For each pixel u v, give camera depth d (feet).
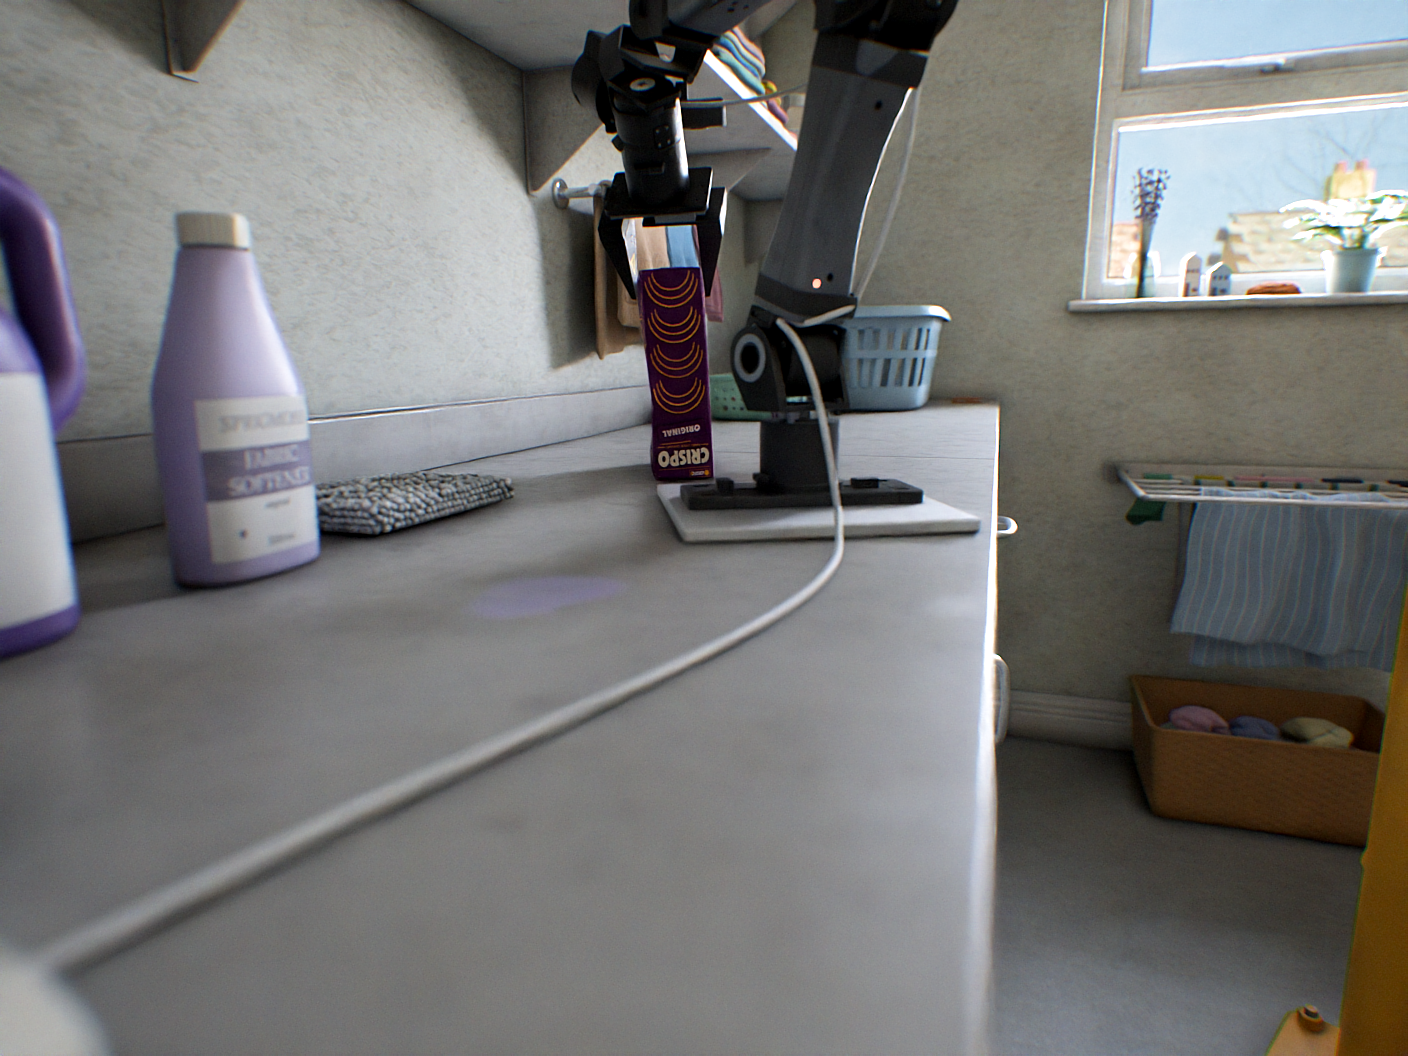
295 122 2.676
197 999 0.594
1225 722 7.135
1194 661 6.319
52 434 1.370
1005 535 3.966
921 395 6.275
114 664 1.243
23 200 1.310
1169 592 7.274
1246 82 6.979
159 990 0.603
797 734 0.990
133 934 0.662
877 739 0.975
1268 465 6.883
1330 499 5.758
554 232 4.235
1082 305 7.006
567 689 1.129
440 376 3.427
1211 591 6.079
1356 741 6.823
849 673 1.175
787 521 2.057
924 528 2.049
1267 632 6.086
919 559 1.812
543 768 0.915
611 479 3.012
